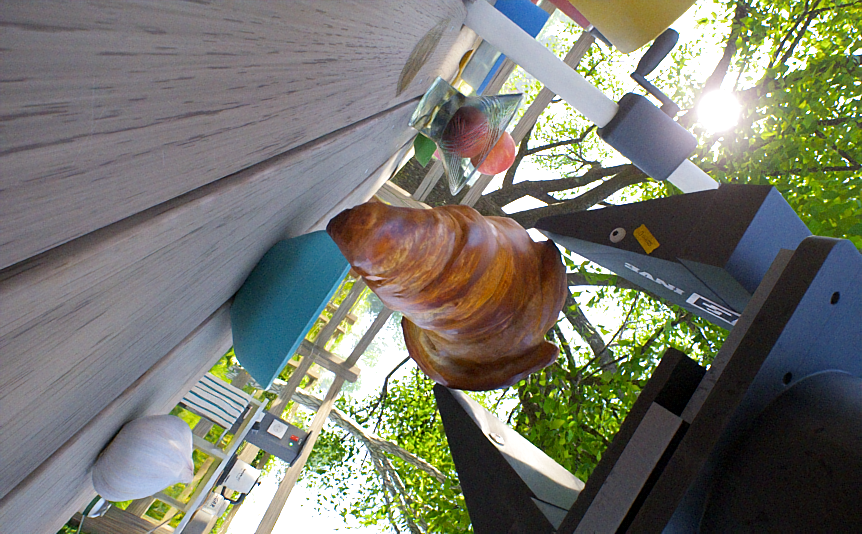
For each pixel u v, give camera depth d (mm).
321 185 367
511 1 838
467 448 152
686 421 99
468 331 151
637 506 95
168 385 302
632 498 94
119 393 218
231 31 120
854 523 71
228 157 168
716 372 99
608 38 151
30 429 154
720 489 88
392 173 1115
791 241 117
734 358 93
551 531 109
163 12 94
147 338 207
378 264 118
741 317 101
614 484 99
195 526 1738
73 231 111
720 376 93
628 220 147
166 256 171
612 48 9656
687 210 130
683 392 105
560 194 12088
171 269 183
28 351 124
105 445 251
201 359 350
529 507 118
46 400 152
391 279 121
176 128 124
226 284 279
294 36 157
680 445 92
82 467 236
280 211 293
